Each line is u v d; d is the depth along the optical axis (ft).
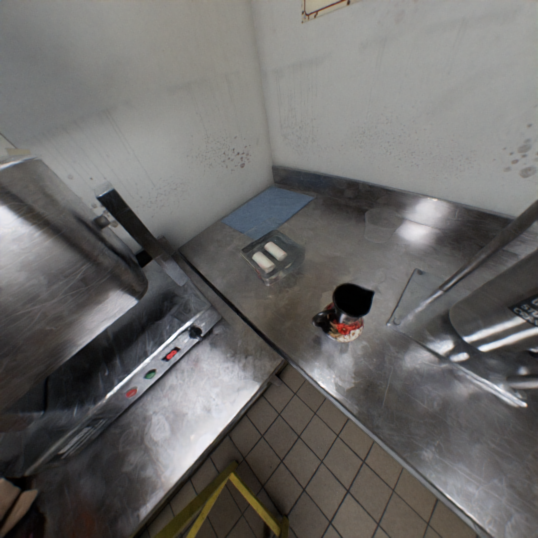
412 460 0.796
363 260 1.706
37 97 1.010
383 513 2.139
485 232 1.470
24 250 0.562
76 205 0.841
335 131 1.949
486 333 0.878
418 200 1.737
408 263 1.575
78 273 0.729
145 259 2.136
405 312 1.265
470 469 0.724
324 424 2.978
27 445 0.884
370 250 1.768
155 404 1.216
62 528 0.825
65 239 0.649
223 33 1.564
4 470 1.051
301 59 1.660
